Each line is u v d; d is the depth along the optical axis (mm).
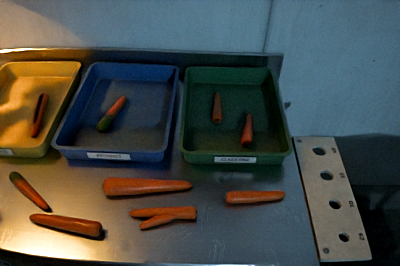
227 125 985
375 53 1099
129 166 867
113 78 1127
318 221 770
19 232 719
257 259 701
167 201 795
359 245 729
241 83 1133
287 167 882
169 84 1118
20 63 1088
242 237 736
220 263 692
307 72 1161
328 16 1008
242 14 1009
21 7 981
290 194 821
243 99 1074
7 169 844
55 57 1103
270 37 1064
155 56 1097
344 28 1036
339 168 886
